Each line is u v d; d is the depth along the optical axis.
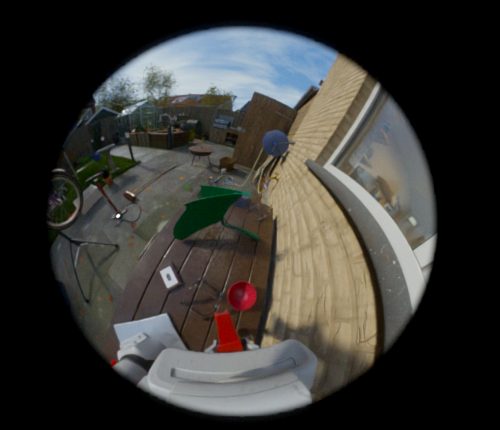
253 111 1.381
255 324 0.274
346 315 0.090
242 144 2.070
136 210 0.893
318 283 0.225
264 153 2.206
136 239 0.724
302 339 0.138
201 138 4.077
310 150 0.546
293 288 0.313
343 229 0.212
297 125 1.041
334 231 0.248
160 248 0.342
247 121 1.589
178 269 0.326
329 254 0.234
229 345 0.076
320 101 0.392
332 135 0.309
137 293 0.195
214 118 3.298
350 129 0.216
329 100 0.261
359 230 0.138
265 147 1.139
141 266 0.263
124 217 0.765
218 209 0.372
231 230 0.525
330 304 0.147
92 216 0.470
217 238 0.471
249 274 0.419
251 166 2.553
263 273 0.432
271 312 0.340
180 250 0.374
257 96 1.080
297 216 0.518
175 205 1.167
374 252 0.086
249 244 0.508
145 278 0.245
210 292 0.317
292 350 0.052
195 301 0.276
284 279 0.396
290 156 0.993
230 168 2.129
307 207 0.448
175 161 1.863
